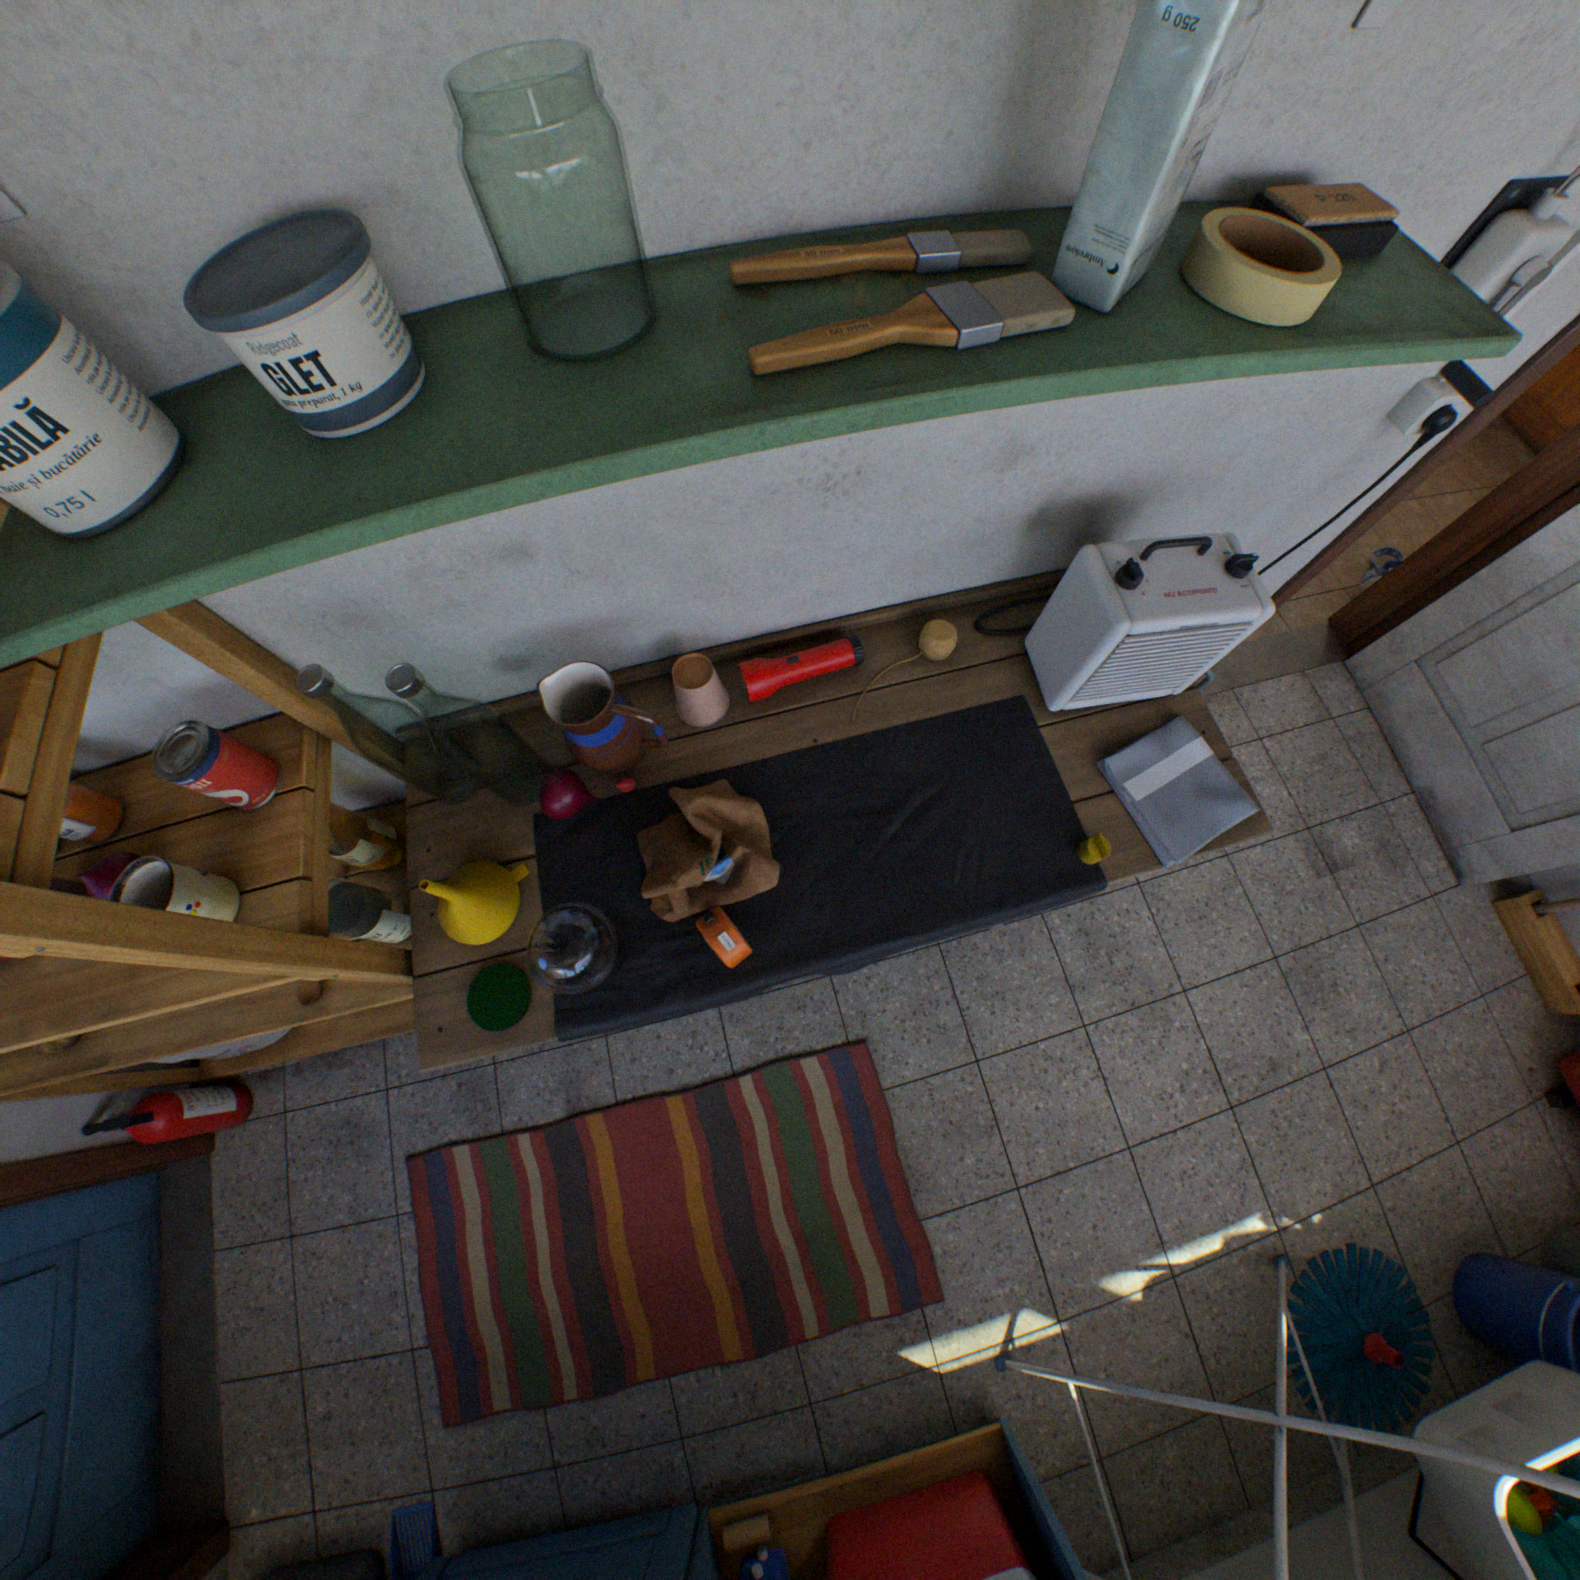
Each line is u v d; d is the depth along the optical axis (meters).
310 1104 1.403
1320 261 0.350
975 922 0.745
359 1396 1.178
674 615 0.785
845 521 0.705
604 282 0.383
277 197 0.297
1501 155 0.422
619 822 0.799
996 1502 0.971
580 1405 1.182
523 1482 1.126
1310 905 1.539
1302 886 1.558
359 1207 1.321
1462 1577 0.852
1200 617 0.644
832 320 0.361
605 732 0.708
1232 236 0.378
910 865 0.773
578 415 0.333
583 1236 1.299
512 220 0.350
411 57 0.262
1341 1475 1.012
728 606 0.798
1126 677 0.758
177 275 0.312
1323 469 0.822
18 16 0.214
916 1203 1.321
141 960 0.425
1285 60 0.342
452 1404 1.169
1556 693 1.236
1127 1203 1.307
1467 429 0.775
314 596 0.584
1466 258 0.495
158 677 0.609
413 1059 1.442
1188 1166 1.329
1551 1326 0.989
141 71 0.234
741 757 0.831
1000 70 0.330
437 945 0.746
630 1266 1.277
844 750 0.831
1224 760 0.821
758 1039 1.454
